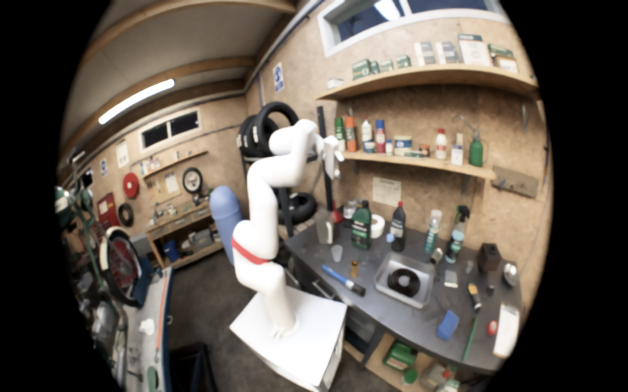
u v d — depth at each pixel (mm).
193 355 642
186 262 1789
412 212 738
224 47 1344
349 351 698
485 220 324
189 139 2072
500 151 208
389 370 464
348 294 520
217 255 2221
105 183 864
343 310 510
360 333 528
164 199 1883
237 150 2726
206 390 399
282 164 417
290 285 1603
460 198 461
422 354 435
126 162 1243
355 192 1097
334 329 441
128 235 587
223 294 1485
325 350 370
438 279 399
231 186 2748
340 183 1206
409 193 735
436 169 564
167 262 1643
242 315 527
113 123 858
